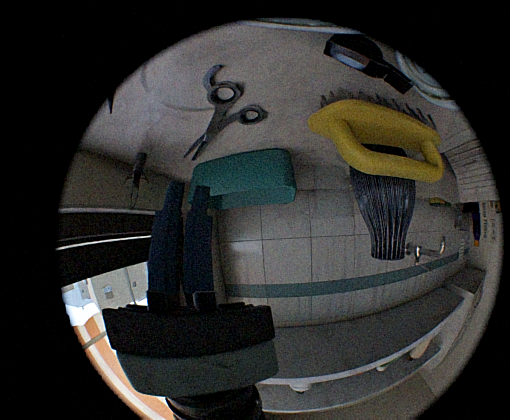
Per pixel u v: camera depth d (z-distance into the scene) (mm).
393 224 143
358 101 57
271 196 309
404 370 279
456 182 238
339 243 442
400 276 436
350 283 451
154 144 100
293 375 250
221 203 316
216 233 458
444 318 205
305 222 443
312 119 89
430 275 423
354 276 448
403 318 354
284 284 465
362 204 174
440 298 328
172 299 65
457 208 331
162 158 140
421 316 307
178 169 193
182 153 149
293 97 84
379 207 148
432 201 352
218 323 54
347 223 434
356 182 170
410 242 421
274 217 447
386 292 446
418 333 238
